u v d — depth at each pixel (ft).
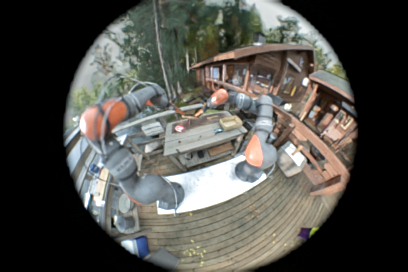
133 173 0.721
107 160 0.457
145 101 1.108
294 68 7.366
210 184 2.056
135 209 1.771
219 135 3.389
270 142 5.766
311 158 2.837
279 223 1.648
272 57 5.694
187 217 2.535
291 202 2.284
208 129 3.689
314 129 7.081
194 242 1.525
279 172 3.979
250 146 1.490
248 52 3.872
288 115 4.365
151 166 4.603
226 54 4.549
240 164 2.195
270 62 6.161
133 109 0.886
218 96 1.999
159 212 1.287
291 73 8.030
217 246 1.370
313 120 9.231
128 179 0.635
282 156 3.997
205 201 1.678
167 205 1.221
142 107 1.086
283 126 5.010
